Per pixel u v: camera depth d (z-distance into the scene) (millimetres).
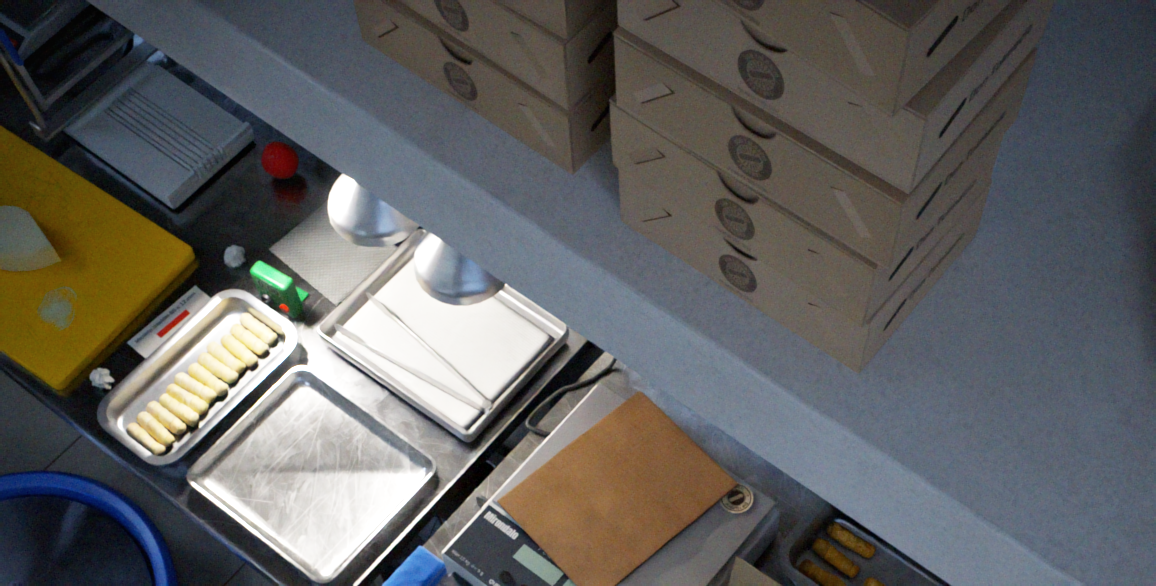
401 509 2317
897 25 691
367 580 2288
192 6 1101
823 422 951
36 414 3378
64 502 3033
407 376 2398
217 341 2442
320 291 2484
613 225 1010
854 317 899
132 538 3049
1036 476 929
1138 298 984
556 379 2437
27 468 3320
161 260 2491
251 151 2612
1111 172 1028
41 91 2669
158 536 2976
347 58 1072
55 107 2654
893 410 949
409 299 2460
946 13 710
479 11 956
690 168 898
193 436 2326
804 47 747
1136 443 939
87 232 2515
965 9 727
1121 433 942
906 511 968
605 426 2185
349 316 2448
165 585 2926
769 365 963
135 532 2995
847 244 853
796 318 958
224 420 2385
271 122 1166
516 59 969
